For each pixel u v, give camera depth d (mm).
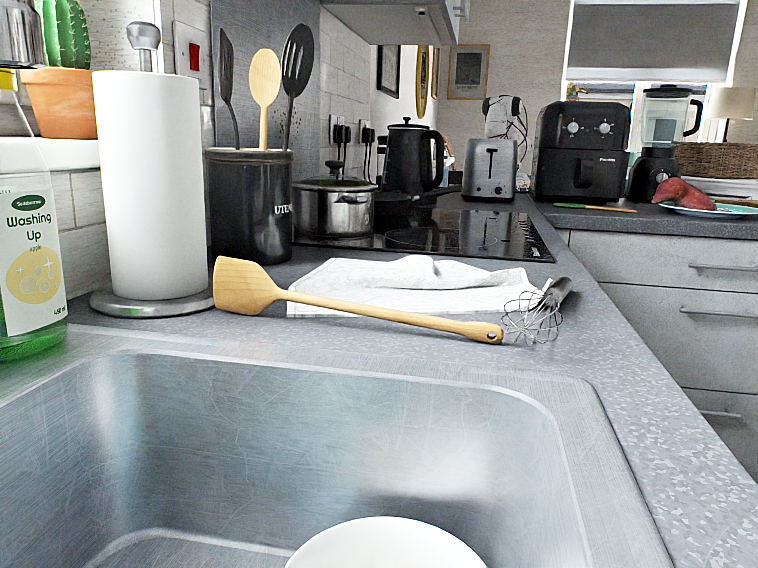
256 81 831
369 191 1015
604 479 311
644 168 1822
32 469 401
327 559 418
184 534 497
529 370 452
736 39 4680
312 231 1004
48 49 605
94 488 463
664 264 1482
